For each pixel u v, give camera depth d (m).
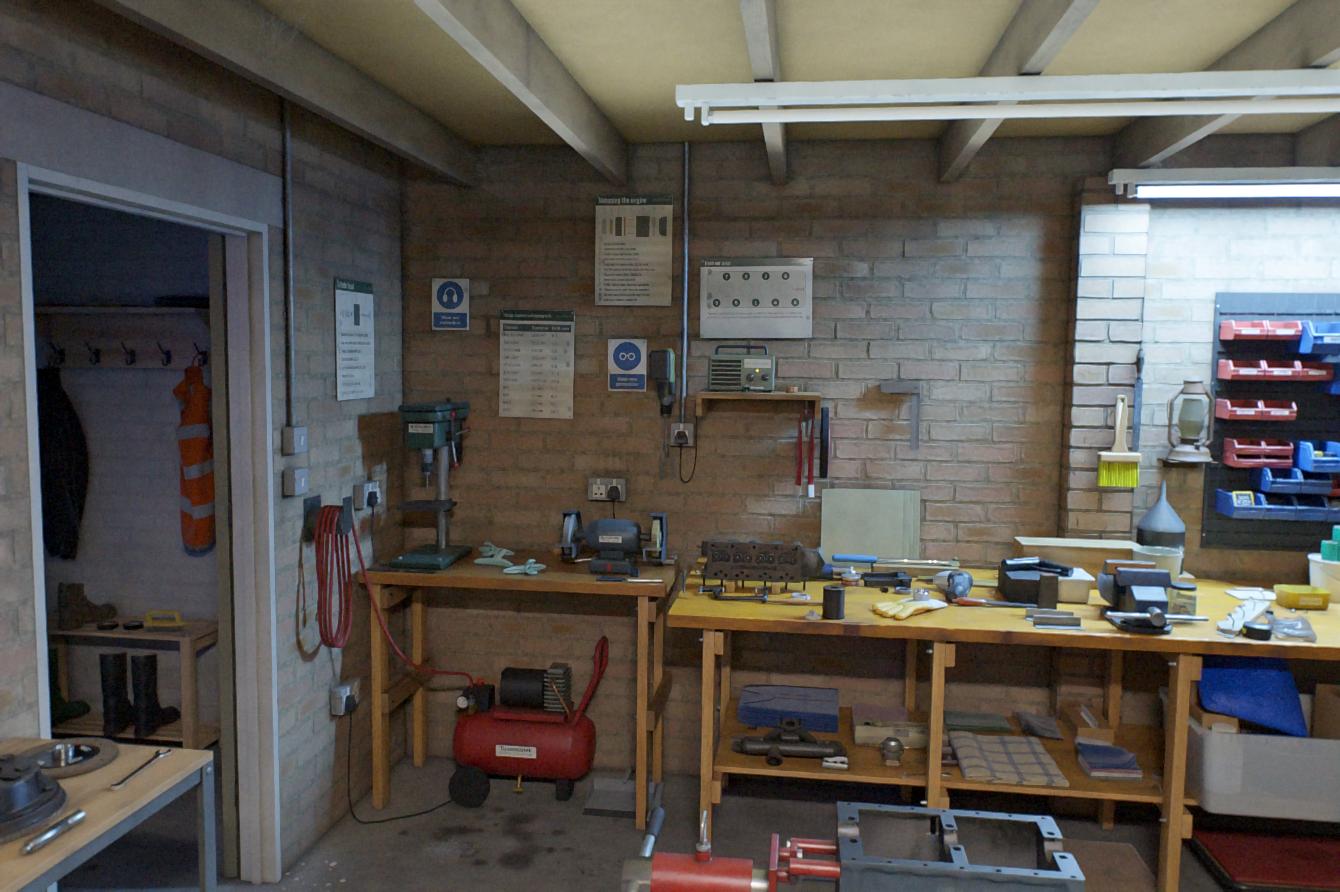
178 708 4.271
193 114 2.608
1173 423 3.619
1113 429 3.548
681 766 3.985
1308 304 3.516
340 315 3.445
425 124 3.379
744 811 3.671
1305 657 2.791
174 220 2.616
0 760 1.739
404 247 3.962
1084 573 3.306
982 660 3.786
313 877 3.167
